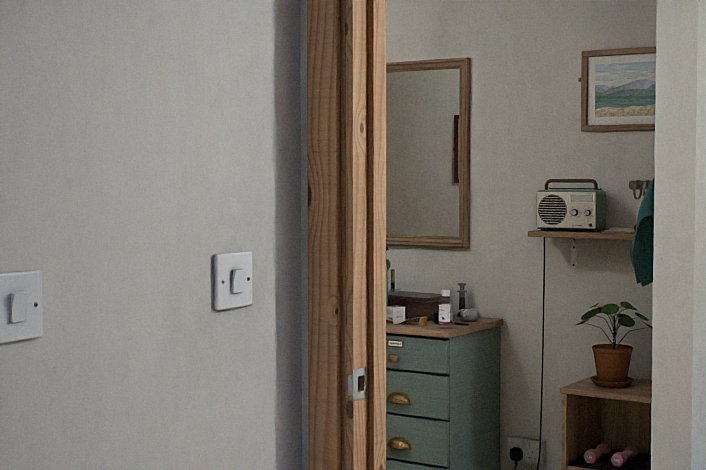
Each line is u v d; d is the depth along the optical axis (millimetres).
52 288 1494
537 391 4453
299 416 1945
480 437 4393
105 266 1569
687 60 3315
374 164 1899
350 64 1860
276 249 1879
